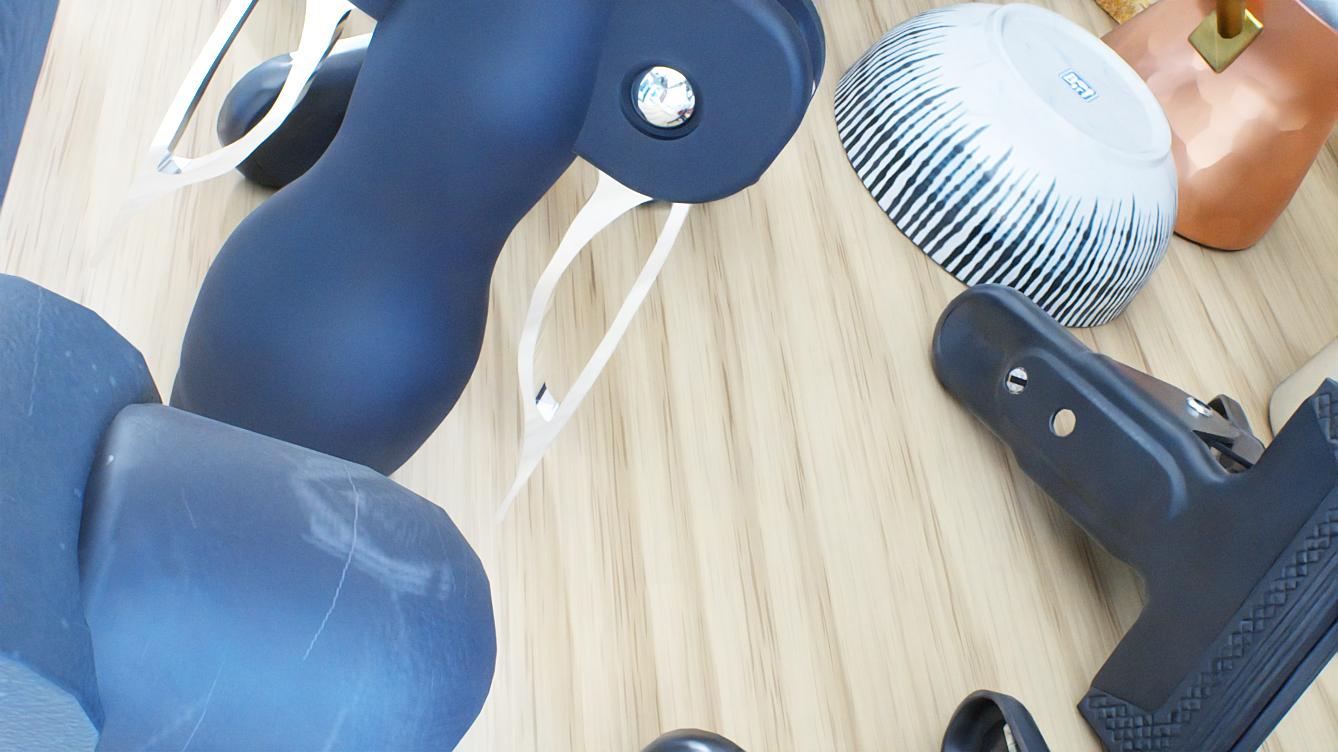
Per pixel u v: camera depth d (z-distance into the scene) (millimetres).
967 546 370
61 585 74
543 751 277
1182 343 481
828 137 452
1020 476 397
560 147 228
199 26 348
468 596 86
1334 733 396
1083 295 444
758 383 369
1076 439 368
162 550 77
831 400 378
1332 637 314
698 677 305
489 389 324
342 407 253
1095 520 362
